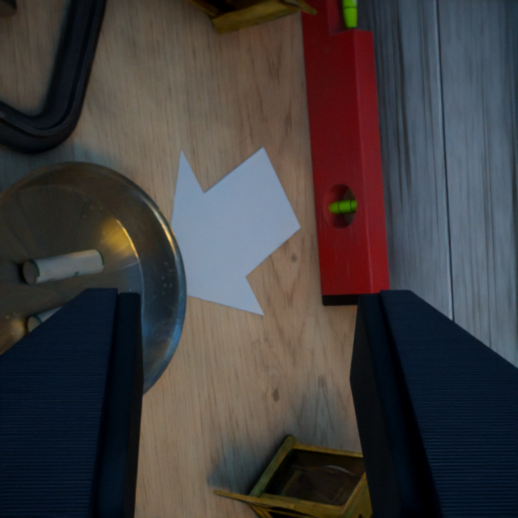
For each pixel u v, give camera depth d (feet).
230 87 2.468
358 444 2.801
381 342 0.297
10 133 1.998
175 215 2.350
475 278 2.592
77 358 0.278
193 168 2.391
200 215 2.402
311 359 2.670
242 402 2.504
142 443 2.296
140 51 2.283
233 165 2.477
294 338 2.626
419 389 0.273
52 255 2.086
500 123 2.499
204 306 2.418
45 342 0.283
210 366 2.432
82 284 2.136
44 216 2.072
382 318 0.306
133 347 0.289
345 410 2.763
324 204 2.655
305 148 2.648
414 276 2.722
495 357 0.288
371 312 0.308
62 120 2.074
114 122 2.236
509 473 0.247
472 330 2.613
